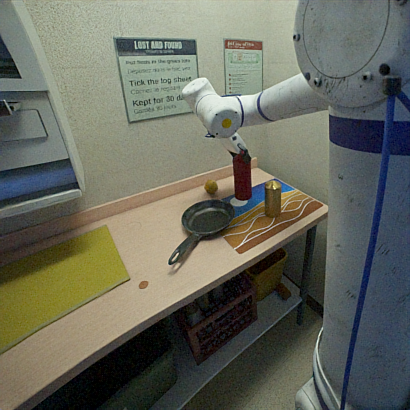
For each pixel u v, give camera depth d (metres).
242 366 1.099
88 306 0.527
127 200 0.893
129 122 0.828
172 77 0.890
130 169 0.887
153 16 0.773
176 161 1.016
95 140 0.771
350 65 0.163
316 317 1.356
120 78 0.765
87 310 0.518
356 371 0.253
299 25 0.199
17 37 0.459
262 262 1.322
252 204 0.984
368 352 0.237
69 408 0.695
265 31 1.114
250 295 0.971
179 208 0.942
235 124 0.652
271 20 1.087
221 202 0.930
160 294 0.569
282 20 1.035
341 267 0.236
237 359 1.128
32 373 0.418
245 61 1.092
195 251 0.724
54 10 0.606
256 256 0.720
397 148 0.171
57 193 0.603
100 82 0.729
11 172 0.589
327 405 0.291
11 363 0.434
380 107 0.165
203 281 0.618
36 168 0.618
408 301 0.209
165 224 0.841
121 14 0.707
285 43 1.059
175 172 1.028
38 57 0.495
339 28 0.163
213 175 1.150
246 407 0.958
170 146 0.976
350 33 0.156
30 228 0.699
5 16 0.443
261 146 1.336
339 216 0.227
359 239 0.209
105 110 0.766
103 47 0.704
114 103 0.779
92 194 0.812
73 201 0.774
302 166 1.181
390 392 0.250
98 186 0.820
